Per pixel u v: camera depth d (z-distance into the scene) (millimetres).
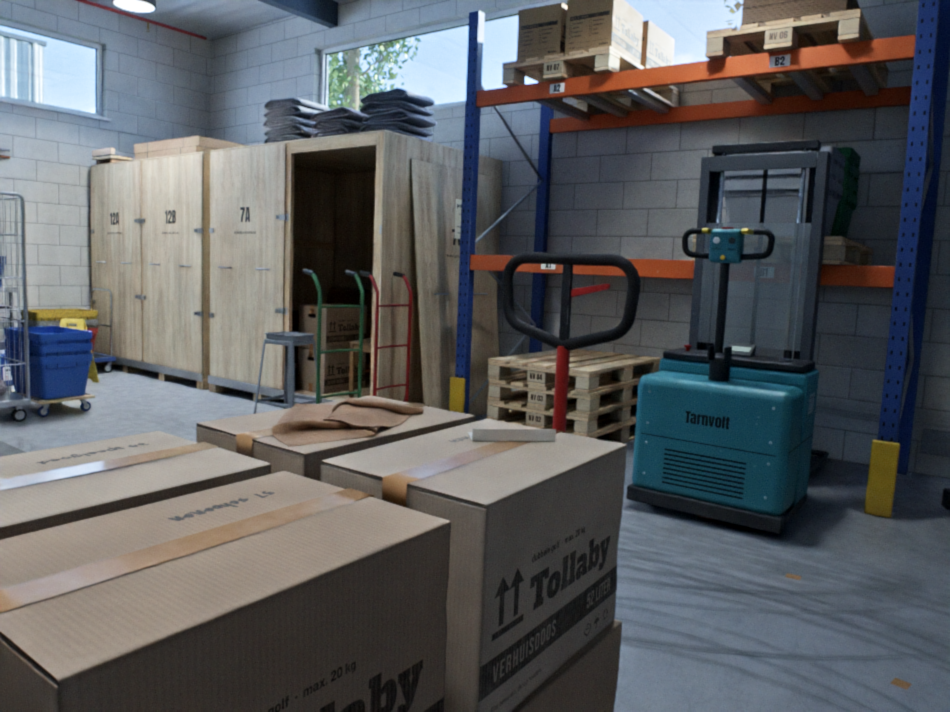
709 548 3172
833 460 4864
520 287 6291
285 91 7915
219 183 6184
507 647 1067
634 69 4764
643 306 5634
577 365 4860
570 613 1238
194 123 8601
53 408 5481
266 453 1266
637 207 5603
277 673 698
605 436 5339
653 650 2275
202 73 8612
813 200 3649
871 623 2500
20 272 7205
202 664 627
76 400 5827
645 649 2280
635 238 5632
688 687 2070
